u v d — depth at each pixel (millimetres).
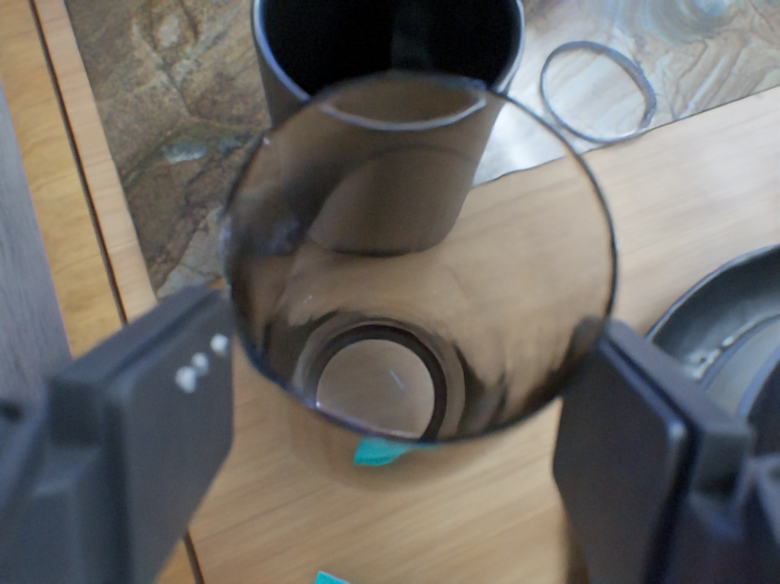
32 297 976
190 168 250
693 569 56
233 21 277
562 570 212
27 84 262
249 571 203
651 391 67
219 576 202
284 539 208
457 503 217
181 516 77
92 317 231
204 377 82
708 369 239
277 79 150
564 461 93
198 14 277
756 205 271
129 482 61
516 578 210
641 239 260
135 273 235
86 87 260
